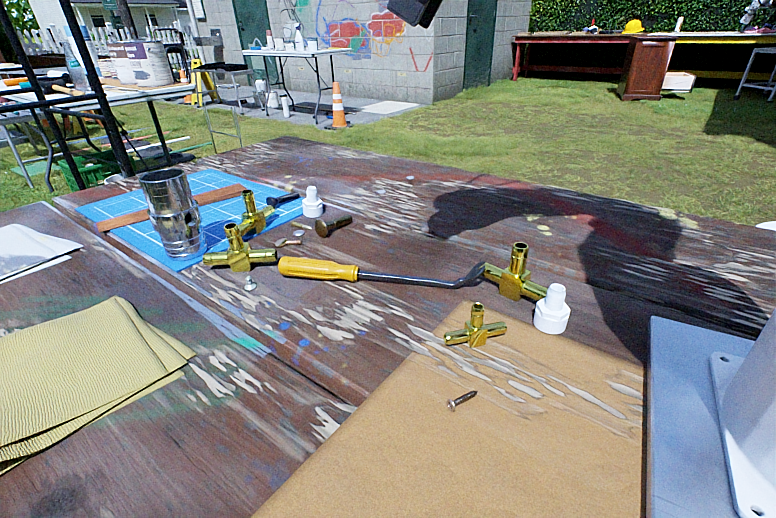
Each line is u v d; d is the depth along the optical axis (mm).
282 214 545
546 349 313
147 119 4836
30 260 447
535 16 6996
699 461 220
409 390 282
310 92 6636
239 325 368
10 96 2018
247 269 423
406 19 228
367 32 5486
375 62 5615
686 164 2991
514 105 5202
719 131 3768
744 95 5284
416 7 224
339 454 242
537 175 2856
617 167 2975
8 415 259
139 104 6102
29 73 1567
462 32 5434
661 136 3692
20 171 3204
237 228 400
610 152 3295
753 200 2390
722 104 4599
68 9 1257
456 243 481
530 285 355
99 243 491
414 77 5345
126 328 340
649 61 4868
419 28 5007
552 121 4345
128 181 709
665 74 4874
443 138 3748
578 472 228
